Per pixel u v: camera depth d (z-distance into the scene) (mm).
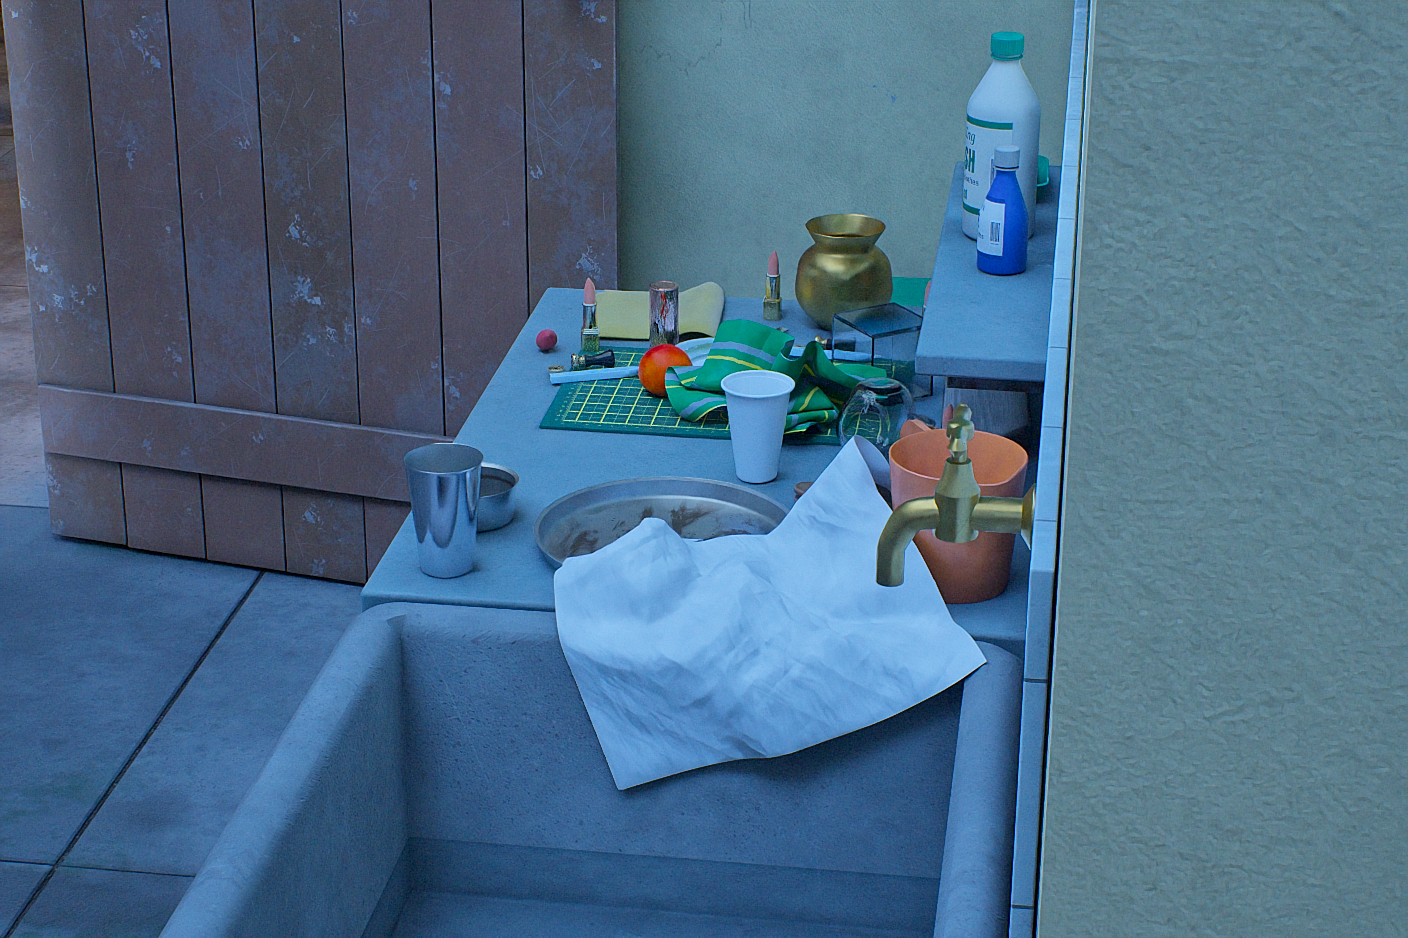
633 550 2327
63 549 4275
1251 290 956
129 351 4119
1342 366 962
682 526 2502
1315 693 1012
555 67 3729
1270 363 965
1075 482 993
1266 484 983
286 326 4018
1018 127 2649
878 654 2273
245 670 3893
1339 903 1044
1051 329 1903
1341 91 925
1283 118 932
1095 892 1057
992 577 2349
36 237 4097
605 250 3807
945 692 2271
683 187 3962
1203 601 1004
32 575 4185
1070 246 2077
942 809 2313
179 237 4018
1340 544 988
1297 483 981
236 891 1923
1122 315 966
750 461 2585
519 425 2734
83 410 4170
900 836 2329
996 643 2303
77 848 3433
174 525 4212
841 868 2349
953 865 1962
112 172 4013
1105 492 993
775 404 2558
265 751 3671
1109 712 1027
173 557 4249
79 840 3451
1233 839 1040
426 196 3864
